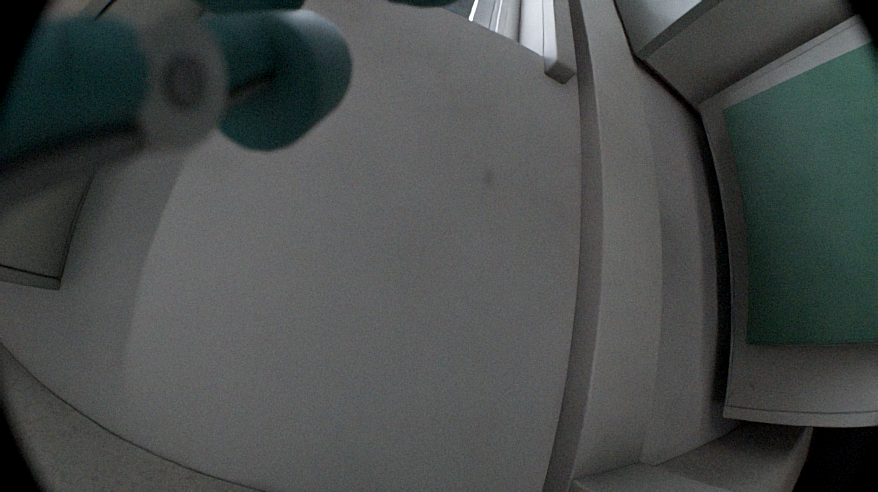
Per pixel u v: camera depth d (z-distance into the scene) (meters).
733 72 0.260
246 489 0.100
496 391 0.164
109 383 0.086
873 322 0.069
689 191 0.303
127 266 0.104
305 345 0.134
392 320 0.152
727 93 0.270
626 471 0.149
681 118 0.349
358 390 0.138
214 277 0.123
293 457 0.119
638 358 0.179
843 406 0.085
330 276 0.145
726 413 0.207
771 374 0.175
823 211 0.133
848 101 0.088
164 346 0.106
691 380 0.241
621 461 0.159
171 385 0.103
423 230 0.168
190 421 0.103
